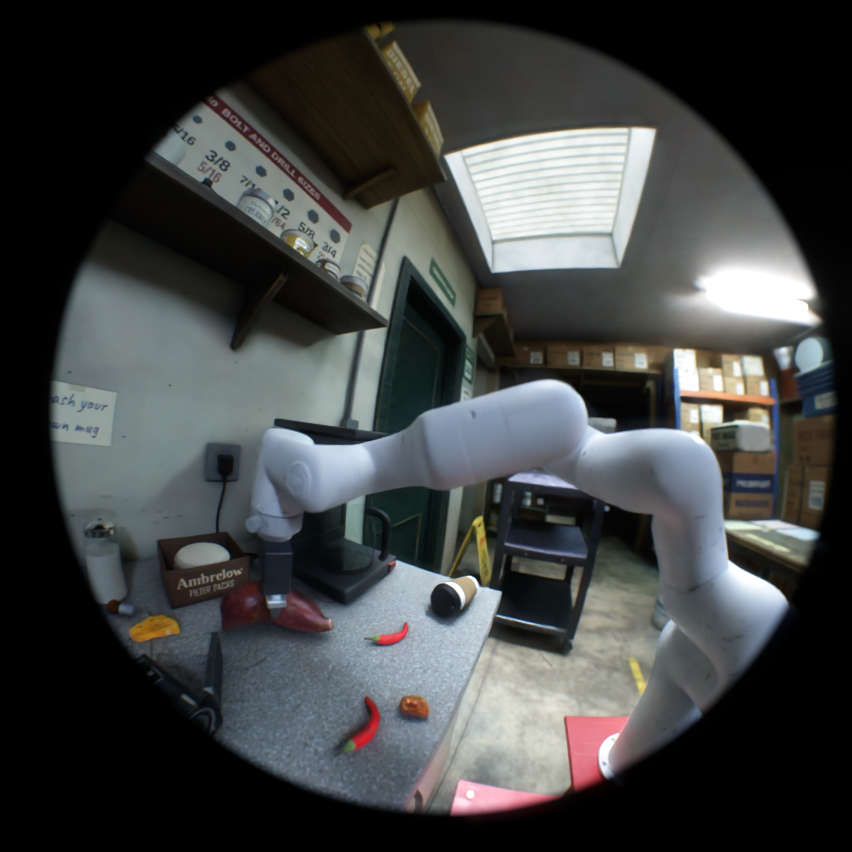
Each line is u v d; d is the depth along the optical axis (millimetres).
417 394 1578
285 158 450
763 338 1643
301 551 462
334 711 165
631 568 2072
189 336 369
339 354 803
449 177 1158
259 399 549
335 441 409
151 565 264
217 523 425
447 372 1891
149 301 279
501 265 2036
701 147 520
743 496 961
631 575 1923
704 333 2061
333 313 619
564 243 1824
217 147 284
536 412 205
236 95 250
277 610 247
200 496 405
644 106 482
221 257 349
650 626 1140
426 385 1685
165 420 338
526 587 1574
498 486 3166
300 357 658
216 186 325
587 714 618
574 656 1017
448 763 456
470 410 225
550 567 2253
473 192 1495
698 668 127
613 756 152
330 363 770
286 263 396
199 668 147
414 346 1499
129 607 152
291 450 244
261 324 529
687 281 1464
